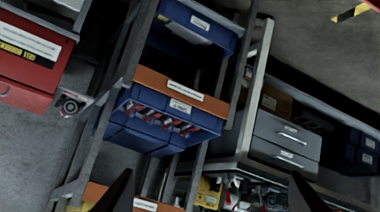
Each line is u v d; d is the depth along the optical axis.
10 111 1.835
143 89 1.333
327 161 2.425
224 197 1.901
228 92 2.012
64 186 1.548
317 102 2.139
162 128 1.574
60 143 1.917
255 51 1.807
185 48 1.852
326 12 1.678
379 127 2.755
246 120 1.608
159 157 1.902
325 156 2.419
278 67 2.277
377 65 1.980
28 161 1.830
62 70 1.389
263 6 1.752
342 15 1.668
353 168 2.424
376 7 0.329
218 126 1.452
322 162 2.476
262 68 1.705
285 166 1.672
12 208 1.757
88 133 1.635
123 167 2.050
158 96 1.356
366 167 2.344
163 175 2.114
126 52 1.500
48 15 1.621
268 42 1.755
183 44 1.851
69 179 1.560
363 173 2.477
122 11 2.118
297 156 1.718
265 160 1.624
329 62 2.073
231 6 1.815
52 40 1.393
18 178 1.794
